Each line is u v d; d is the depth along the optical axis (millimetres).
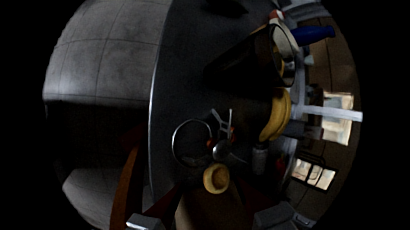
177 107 191
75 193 471
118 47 745
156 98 173
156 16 848
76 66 549
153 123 175
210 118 225
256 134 308
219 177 208
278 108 220
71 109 572
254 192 57
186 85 194
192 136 211
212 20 201
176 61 180
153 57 917
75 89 582
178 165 203
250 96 275
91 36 568
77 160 599
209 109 221
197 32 190
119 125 841
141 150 752
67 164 447
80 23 416
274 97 229
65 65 456
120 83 810
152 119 173
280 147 424
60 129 483
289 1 306
